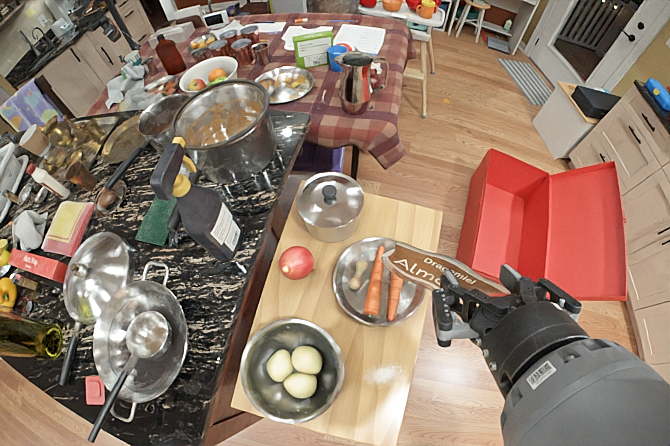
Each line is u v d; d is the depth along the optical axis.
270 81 0.864
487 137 1.768
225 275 0.575
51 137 0.582
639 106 0.944
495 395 1.428
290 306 0.605
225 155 0.521
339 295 0.595
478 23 1.947
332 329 0.598
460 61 1.961
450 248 1.582
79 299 0.514
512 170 1.486
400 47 0.949
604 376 0.104
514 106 1.863
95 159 0.640
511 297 0.240
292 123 0.658
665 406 0.076
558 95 1.458
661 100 0.799
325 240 0.622
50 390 0.508
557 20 1.488
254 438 1.360
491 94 1.878
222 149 0.503
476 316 0.224
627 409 0.086
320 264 0.624
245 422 0.845
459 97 1.847
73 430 1.306
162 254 0.582
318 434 1.375
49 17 0.782
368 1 0.996
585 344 0.131
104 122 0.667
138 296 0.516
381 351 0.591
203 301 0.563
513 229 1.621
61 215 0.584
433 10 1.002
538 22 1.676
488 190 1.670
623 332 1.514
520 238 1.610
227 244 0.533
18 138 0.694
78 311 0.520
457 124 1.781
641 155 1.077
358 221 0.640
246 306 0.688
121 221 0.598
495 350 0.188
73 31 0.929
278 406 0.529
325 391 0.546
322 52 0.860
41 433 1.279
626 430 0.080
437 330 0.234
